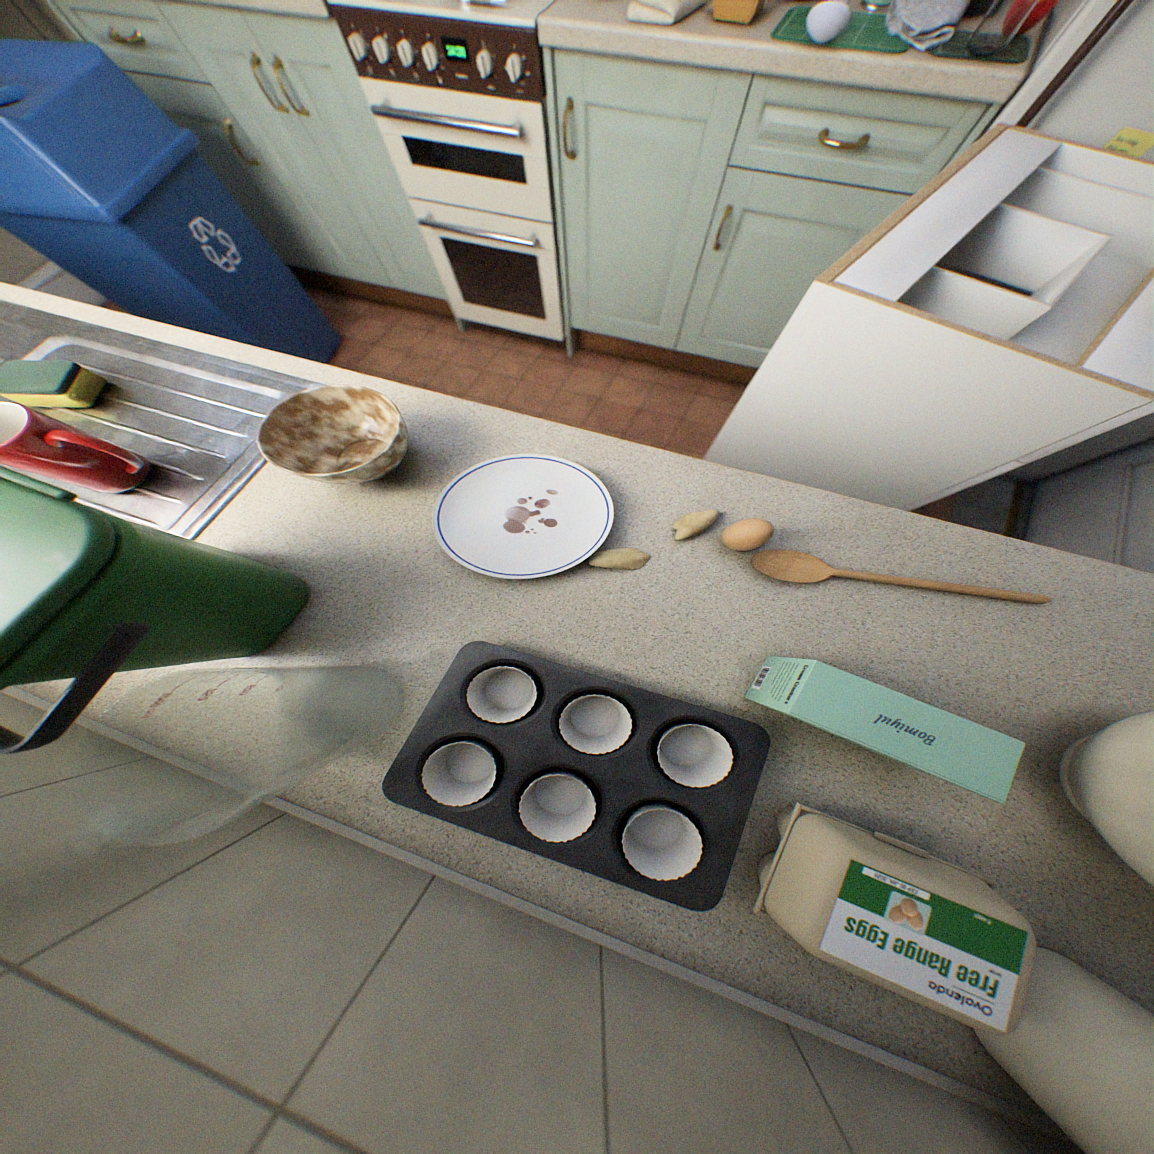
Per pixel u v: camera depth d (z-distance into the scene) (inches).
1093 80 23.96
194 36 37.20
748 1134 7.21
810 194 34.30
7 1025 5.58
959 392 21.77
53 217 37.18
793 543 14.58
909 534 14.58
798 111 29.88
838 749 12.28
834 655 13.22
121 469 15.34
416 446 16.42
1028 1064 8.73
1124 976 10.34
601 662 13.33
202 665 13.63
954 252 26.78
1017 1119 9.35
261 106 41.45
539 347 64.37
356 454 15.99
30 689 13.51
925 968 8.40
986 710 12.54
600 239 43.90
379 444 16.12
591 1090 7.11
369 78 35.53
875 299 20.11
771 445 33.69
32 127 31.02
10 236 59.36
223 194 43.71
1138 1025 8.34
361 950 8.33
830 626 13.54
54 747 11.42
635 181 37.47
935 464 26.70
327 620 14.05
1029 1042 8.83
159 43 38.74
